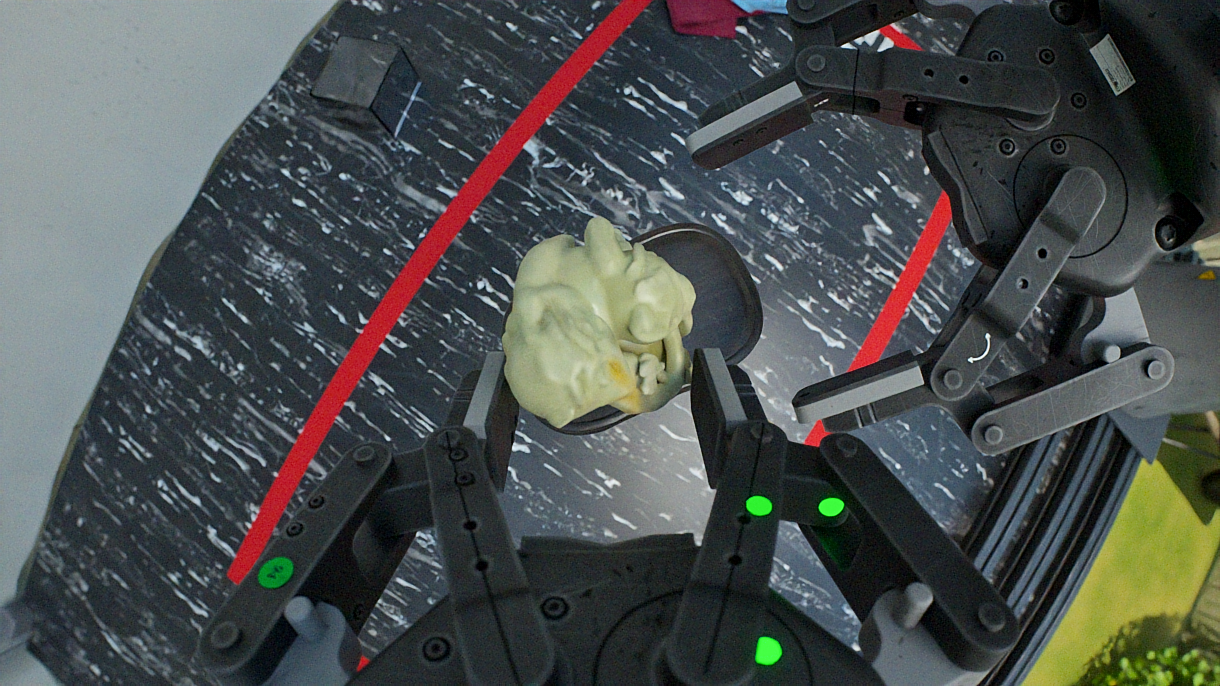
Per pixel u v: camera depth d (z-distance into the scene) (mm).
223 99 460
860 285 559
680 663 59
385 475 101
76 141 318
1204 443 1512
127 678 473
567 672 64
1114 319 102
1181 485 1494
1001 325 109
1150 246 91
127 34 309
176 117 417
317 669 67
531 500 526
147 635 480
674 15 536
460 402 131
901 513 89
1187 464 1499
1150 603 1472
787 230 554
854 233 560
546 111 536
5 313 326
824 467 105
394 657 65
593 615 74
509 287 530
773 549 78
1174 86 69
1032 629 542
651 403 134
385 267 520
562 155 537
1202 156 70
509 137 533
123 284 469
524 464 527
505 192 531
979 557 524
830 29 124
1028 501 531
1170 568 1485
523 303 106
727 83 553
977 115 107
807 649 67
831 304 556
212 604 491
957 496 565
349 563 88
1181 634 1521
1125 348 101
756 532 81
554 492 528
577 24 542
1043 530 541
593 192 538
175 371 496
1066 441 582
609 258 117
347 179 518
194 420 497
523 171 533
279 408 507
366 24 522
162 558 487
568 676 64
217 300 503
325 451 510
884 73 113
